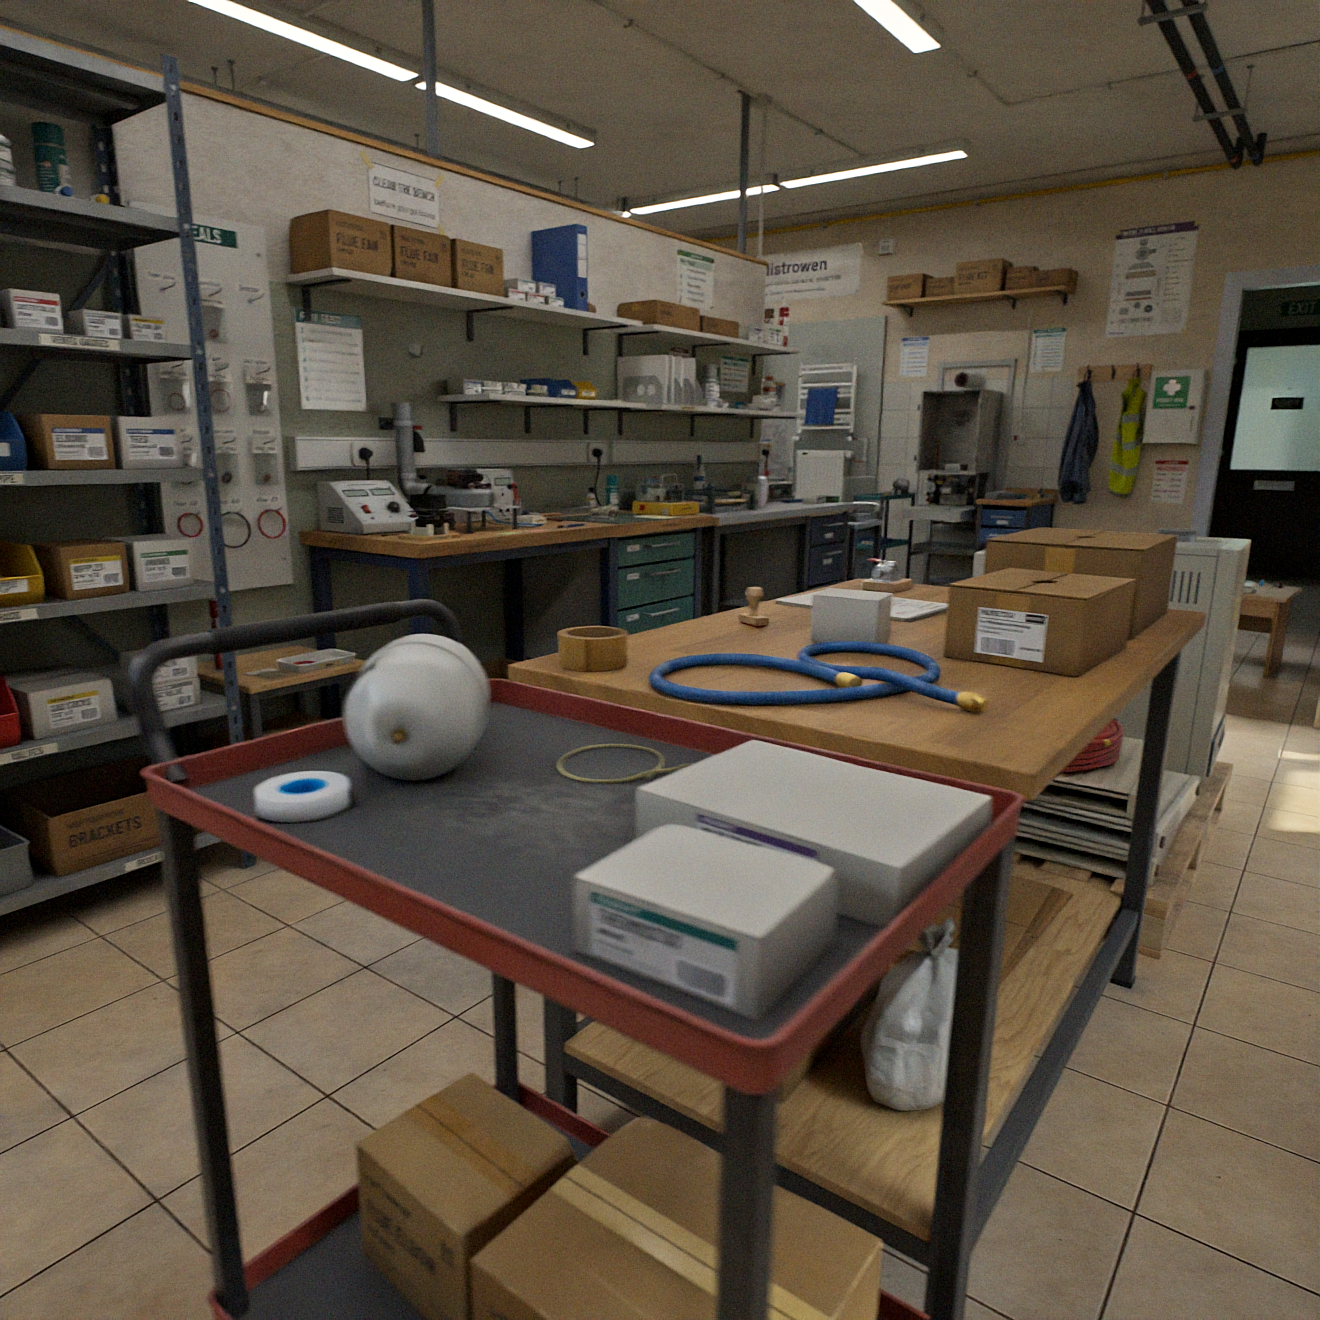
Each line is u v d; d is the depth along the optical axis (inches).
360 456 119.61
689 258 171.45
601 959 24.50
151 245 97.17
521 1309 33.10
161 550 89.55
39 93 86.44
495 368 138.50
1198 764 107.10
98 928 87.84
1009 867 40.42
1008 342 253.34
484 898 27.83
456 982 79.56
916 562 279.81
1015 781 37.27
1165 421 229.59
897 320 270.48
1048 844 93.36
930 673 49.86
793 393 292.90
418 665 35.76
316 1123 62.98
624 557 134.28
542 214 141.42
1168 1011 76.31
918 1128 51.91
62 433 81.30
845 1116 52.79
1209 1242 54.14
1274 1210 56.46
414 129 206.85
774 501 191.28
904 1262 52.69
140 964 81.95
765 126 187.66
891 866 25.76
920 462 258.24
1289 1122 63.84
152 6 149.19
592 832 32.61
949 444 262.40
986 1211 47.84
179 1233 54.15
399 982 79.48
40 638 95.44
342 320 117.16
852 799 30.53
